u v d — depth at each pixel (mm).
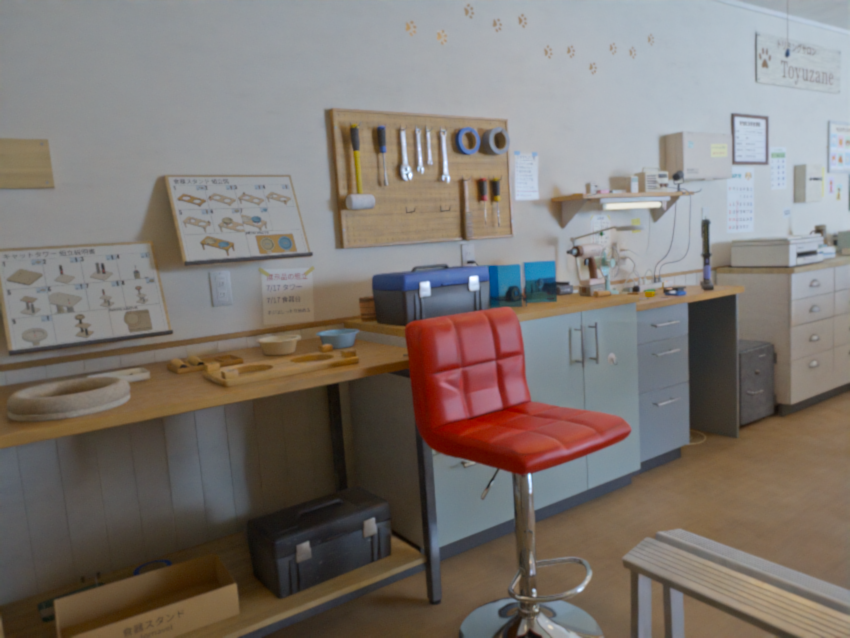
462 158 2806
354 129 2463
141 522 2183
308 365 1816
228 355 2119
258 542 1911
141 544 2187
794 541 2312
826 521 2445
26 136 1927
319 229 2477
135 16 2069
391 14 2588
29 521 1997
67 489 2050
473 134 2796
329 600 1867
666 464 3134
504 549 2397
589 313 2623
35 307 1891
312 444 2519
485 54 2866
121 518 2146
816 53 4445
